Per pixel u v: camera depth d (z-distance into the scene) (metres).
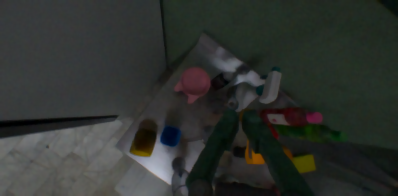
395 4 0.219
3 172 1.053
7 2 0.201
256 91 0.408
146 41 0.635
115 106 0.818
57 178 1.103
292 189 0.097
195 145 0.562
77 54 0.360
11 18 0.215
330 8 0.271
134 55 0.622
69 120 0.520
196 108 0.585
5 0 0.198
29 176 1.076
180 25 0.636
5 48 0.231
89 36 0.356
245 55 0.537
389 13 0.231
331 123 0.564
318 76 0.416
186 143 0.557
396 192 0.422
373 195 0.617
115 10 0.374
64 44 0.313
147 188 0.547
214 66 0.627
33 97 0.331
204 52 0.629
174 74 0.591
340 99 0.437
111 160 1.184
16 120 0.341
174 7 0.555
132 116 1.263
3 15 0.205
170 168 0.534
